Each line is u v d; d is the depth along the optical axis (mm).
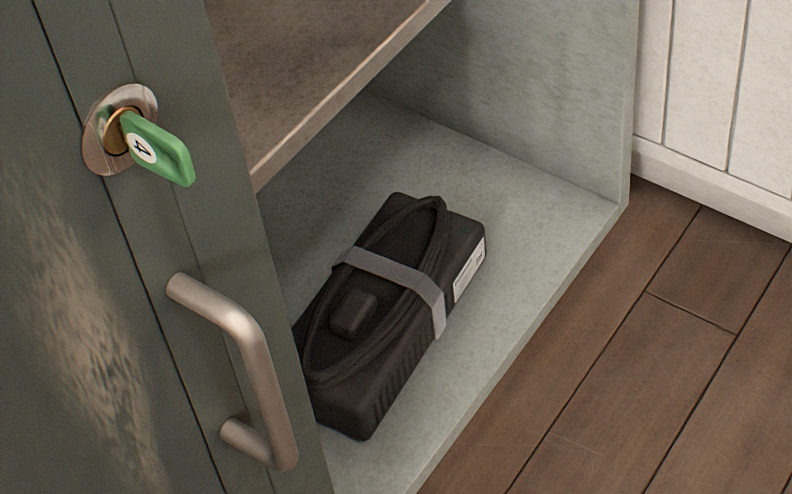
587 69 958
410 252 954
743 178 1026
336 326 886
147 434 527
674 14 959
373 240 947
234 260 535
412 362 916
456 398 915
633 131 1066
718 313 1057
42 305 440
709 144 1023
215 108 485
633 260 1099
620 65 934
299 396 633
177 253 499
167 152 427
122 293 477
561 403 999
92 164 434
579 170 1044
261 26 639
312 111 594
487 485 951
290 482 659
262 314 572
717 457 962
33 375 450
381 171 1076
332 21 640
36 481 474
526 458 966
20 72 392
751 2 903
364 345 879
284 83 608
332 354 890
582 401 1000
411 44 1064
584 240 1016
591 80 963
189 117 473
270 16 644
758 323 1048
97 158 434
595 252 1106
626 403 998
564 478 953
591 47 939
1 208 406
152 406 523
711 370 1017
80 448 490
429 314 919
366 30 634
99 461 504
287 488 659
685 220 1129
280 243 1023
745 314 1055
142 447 527
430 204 978
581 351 1033
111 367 488
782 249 1103
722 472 953
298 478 666
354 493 864
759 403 994
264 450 568
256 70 615
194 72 466
